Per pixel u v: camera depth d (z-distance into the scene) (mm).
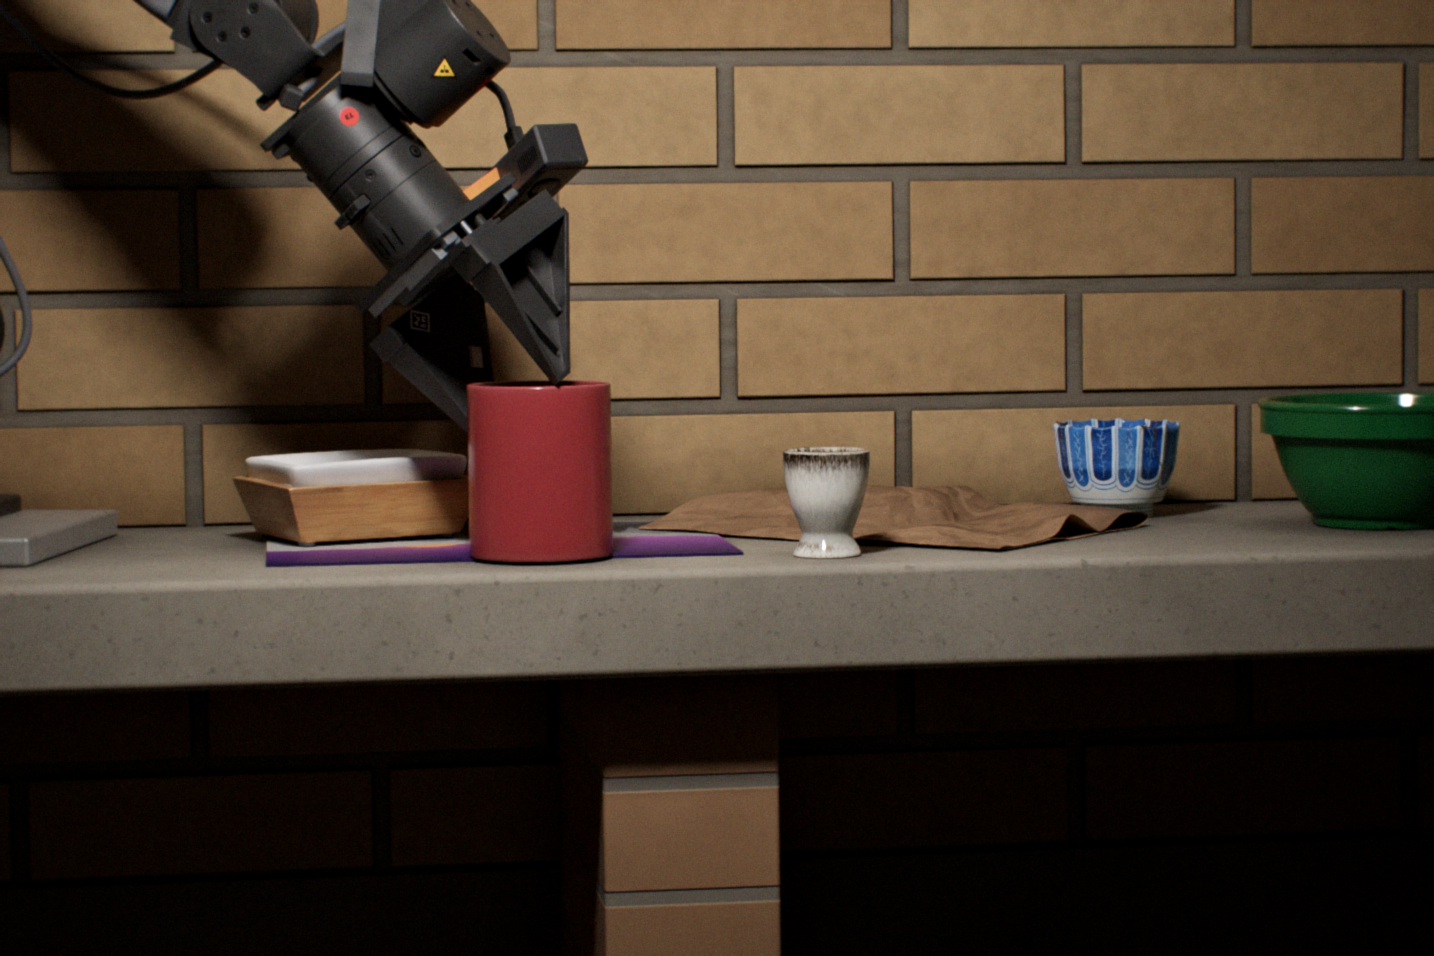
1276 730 2205
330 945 2127
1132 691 2187
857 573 1809
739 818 1850
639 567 1804
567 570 1793
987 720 2175
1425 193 2189
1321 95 2174
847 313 2143
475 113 2101
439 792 2130
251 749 2111
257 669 1769
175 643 1762
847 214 2139
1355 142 2180
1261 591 1840
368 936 2130
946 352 2154
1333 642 1847
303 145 1835
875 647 1813
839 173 2139
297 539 1927
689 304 2128
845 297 2142
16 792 2097
